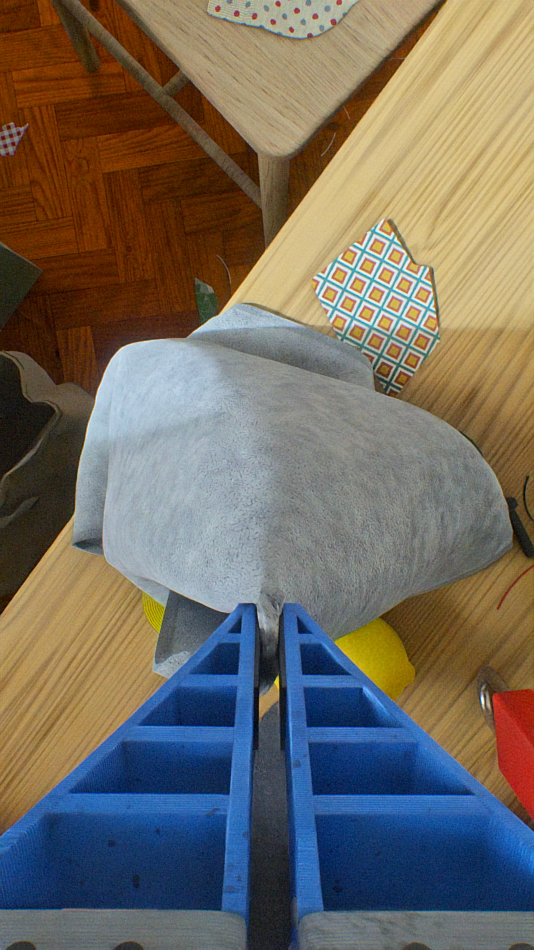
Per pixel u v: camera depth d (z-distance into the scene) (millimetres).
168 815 87
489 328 313
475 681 327
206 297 1047
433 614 324
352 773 103
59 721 329
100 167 1032
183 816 88
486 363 314
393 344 312
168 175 1033
